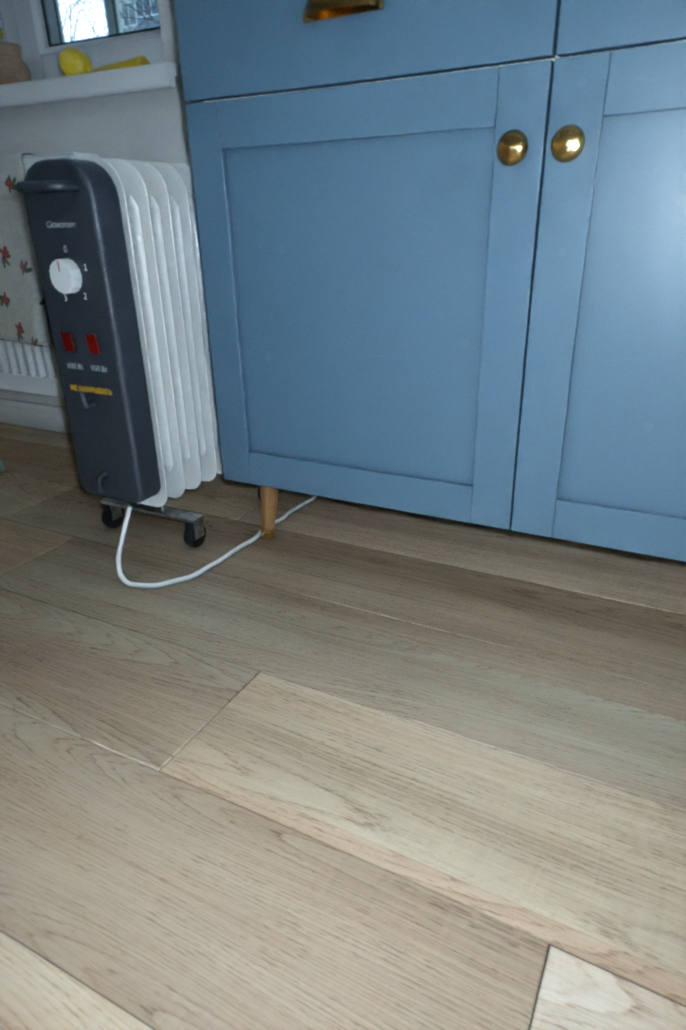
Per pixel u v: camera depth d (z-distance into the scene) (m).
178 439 1.176
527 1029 0.493
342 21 0.803
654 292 0.761
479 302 0.853
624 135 0.722
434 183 0.827
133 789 0.703
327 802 0.681
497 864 0.613
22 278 1.608
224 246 0.986
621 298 0.778
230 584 1.089
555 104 0.734
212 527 1.293
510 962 0.535
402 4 0.768
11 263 1.617
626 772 0.709
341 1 0.771
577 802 0.675
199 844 0.640
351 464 1.031
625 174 0.734
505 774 0.709
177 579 1.095
